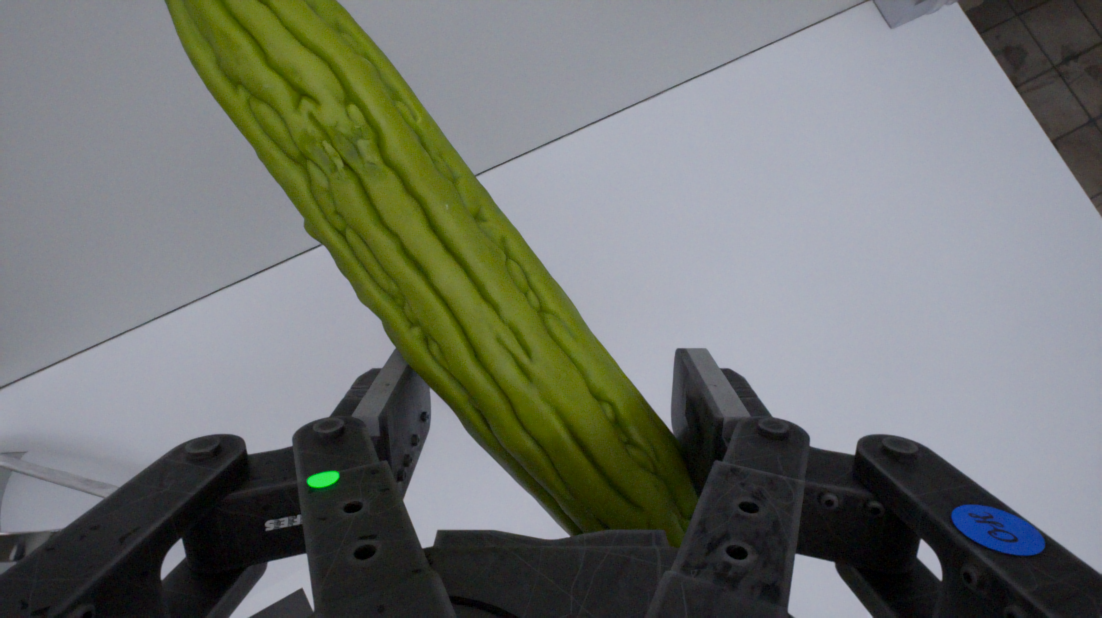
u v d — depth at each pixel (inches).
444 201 4.59
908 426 15.29
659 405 15.08
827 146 16.59
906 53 17.24
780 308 15.69
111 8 6.99
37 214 9.55
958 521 3.19
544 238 15.72
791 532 2.82
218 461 3.75
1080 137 56.47
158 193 10.48
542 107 14.20
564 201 15.93
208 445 3.82
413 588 2.37
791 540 2.77
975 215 16.43
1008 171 16.72
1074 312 16.06
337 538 2.79
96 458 14.21
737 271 15.81
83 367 14.57
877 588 3.78
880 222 16.26
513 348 4.71
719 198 16.16
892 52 17.22
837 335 15.63
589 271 15.62
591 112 15.72
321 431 3.98
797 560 14.56
